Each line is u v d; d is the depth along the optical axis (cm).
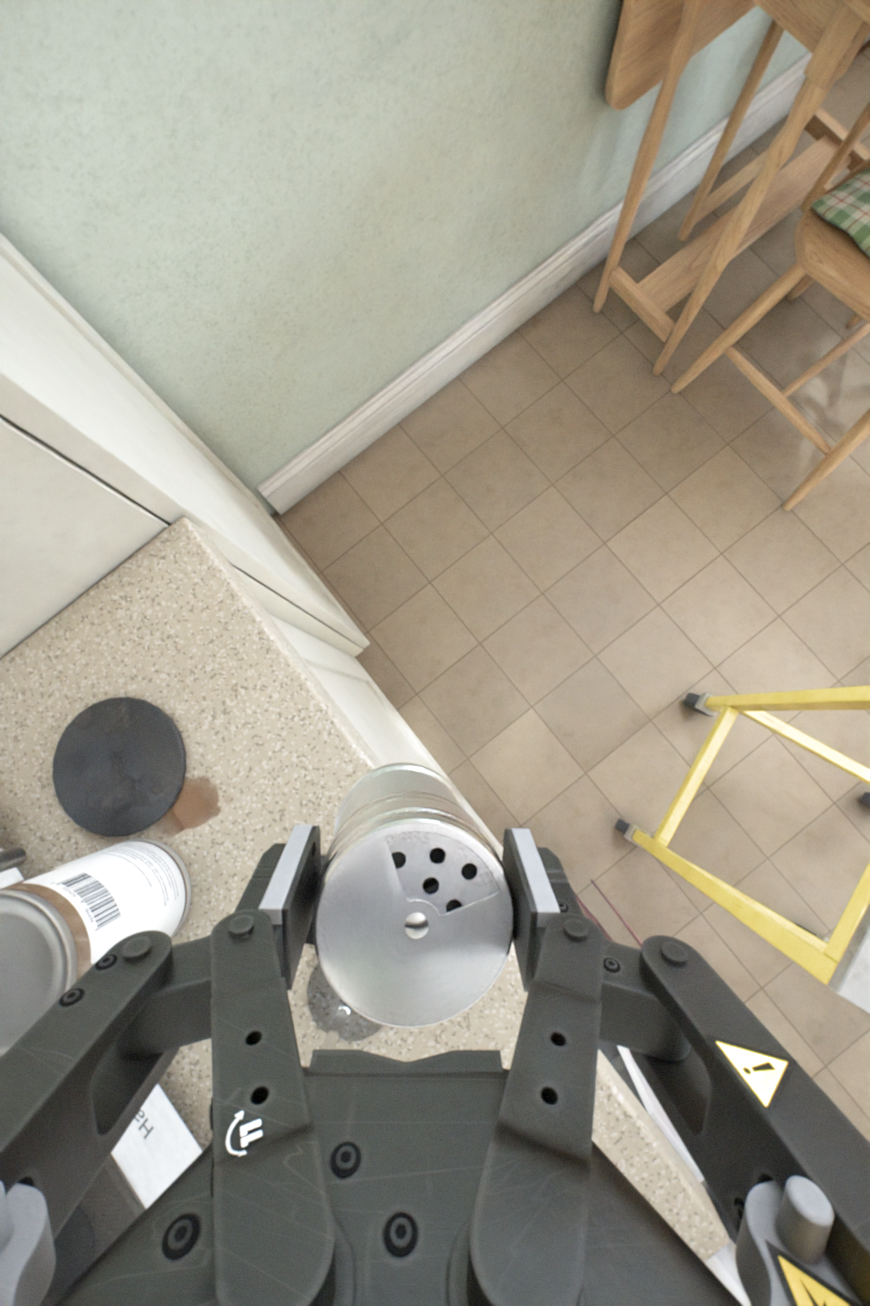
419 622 129.1
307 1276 5.2
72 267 62.8
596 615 126.4
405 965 12.5
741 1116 7.9
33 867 36.4
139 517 36.1
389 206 84.2
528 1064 7.6
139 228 64.0
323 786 35.7
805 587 123.9
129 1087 9.4
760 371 130.3
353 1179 6.7
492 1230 5.6
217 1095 7.1
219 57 56.0
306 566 109.4
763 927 63.1
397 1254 6.0
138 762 35.9
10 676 38.0
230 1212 5.7
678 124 114.7
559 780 122.8
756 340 131.3
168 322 75.9
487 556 129.7
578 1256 5.4
